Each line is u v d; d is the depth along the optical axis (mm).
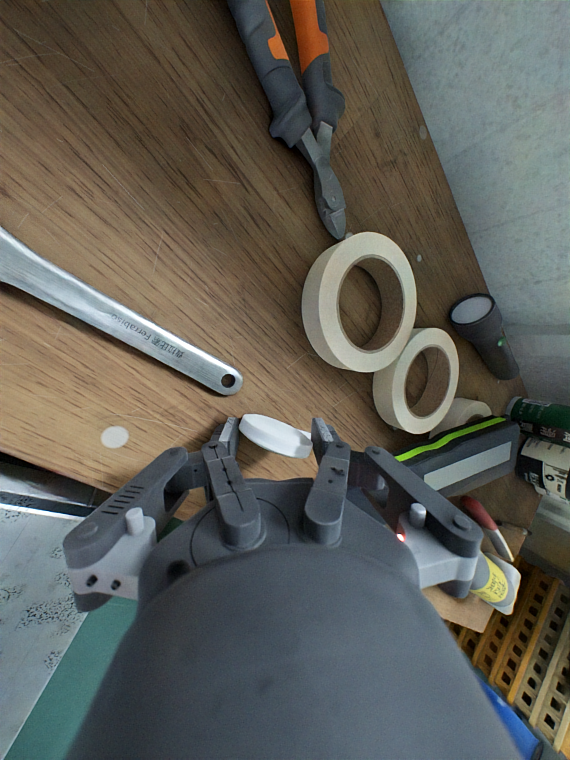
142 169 138
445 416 308
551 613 1143
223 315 171
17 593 168
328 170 180
